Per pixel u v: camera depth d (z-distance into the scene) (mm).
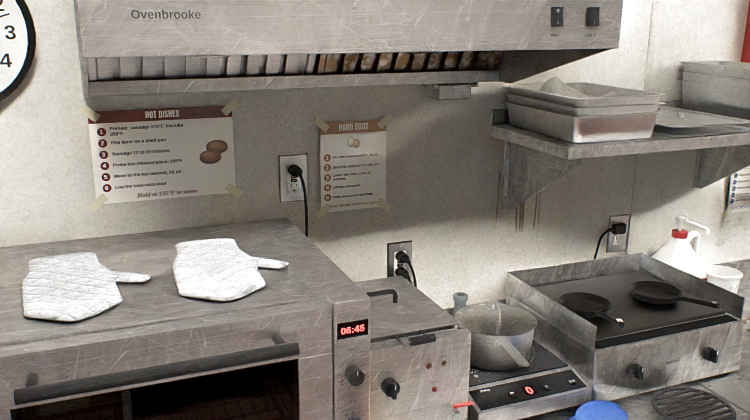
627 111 1647
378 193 1807
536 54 1610
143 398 1164
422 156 1836
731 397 1721
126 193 1573
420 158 1836
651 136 1728
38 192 1512
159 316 1143
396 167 1816
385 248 1863
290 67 1556
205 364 1071
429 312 1614
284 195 1718
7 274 1316
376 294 1636
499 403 1598
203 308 1174
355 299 1216
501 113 1880
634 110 1653
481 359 1700
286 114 1673
